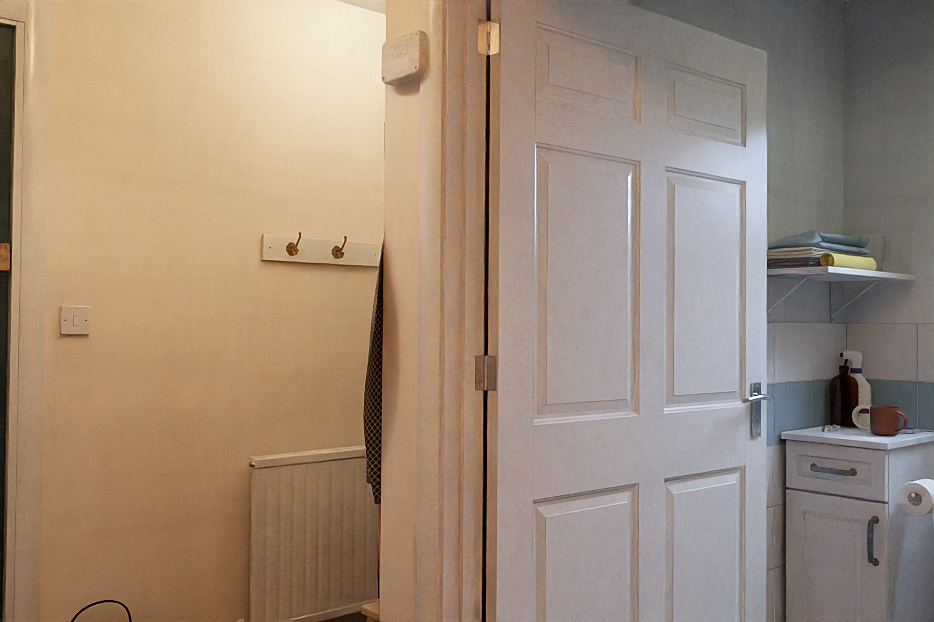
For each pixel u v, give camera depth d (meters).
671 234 2.321
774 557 2.952
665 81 2.310
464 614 1.895
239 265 3.077
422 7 1.942
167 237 2.909
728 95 2.487
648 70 2.260
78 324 2.711
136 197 2.843
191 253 2.963
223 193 3.040
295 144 3.228
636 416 2.216
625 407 2.204
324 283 3.303
